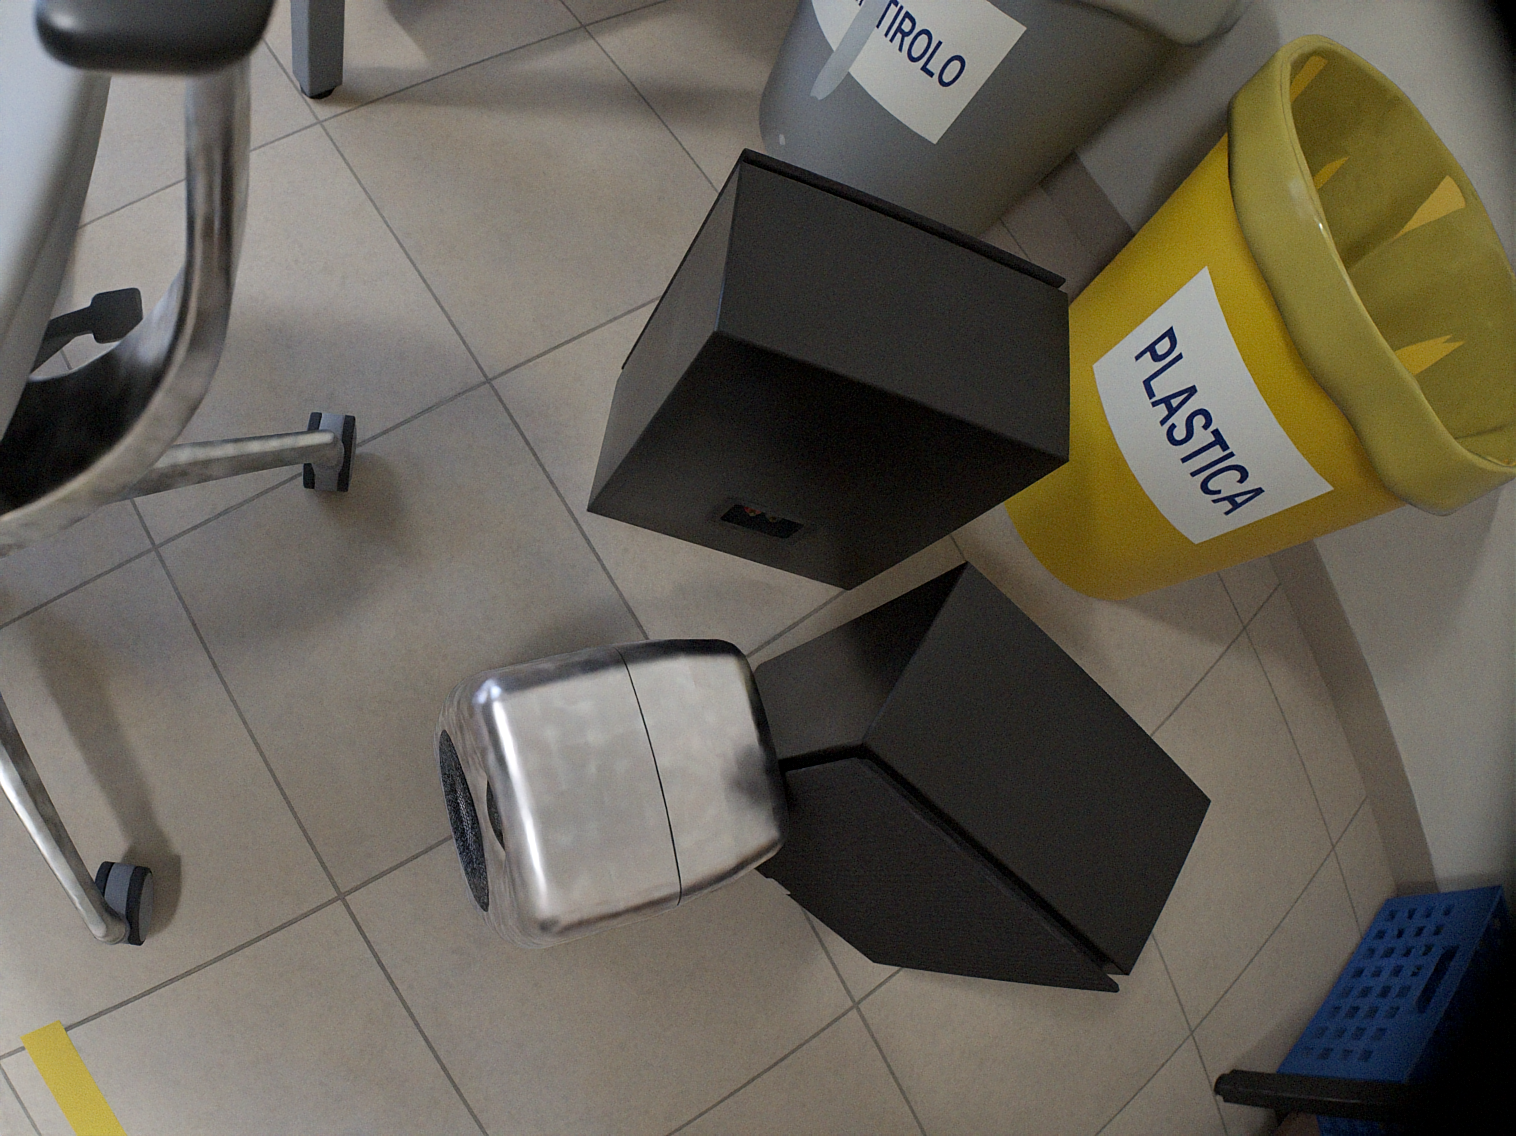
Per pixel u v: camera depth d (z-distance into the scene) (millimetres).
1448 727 736
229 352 967
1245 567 966
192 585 898
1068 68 691
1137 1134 757
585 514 938
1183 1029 794
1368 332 458
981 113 785
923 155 872
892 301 624
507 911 611
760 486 783
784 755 644
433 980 805
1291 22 669
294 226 1013
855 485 731
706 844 575
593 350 989
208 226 369
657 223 1040
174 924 807
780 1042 796
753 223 634
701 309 663
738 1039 797
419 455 946
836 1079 785
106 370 477
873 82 847
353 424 887
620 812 573
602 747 585
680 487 829
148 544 907
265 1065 774
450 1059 784
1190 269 639
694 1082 784
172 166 1029
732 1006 806
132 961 795
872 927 737
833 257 631
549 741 586
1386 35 569
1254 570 966
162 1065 768
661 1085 782
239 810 841
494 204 1034
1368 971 754
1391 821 841
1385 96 559
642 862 569
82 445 471
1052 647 558
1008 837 520
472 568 917
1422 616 754
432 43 1099
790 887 810
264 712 868
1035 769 533
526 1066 785
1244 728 904
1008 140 803
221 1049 776
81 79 410
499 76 1089
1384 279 644
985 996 811
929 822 523
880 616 664
